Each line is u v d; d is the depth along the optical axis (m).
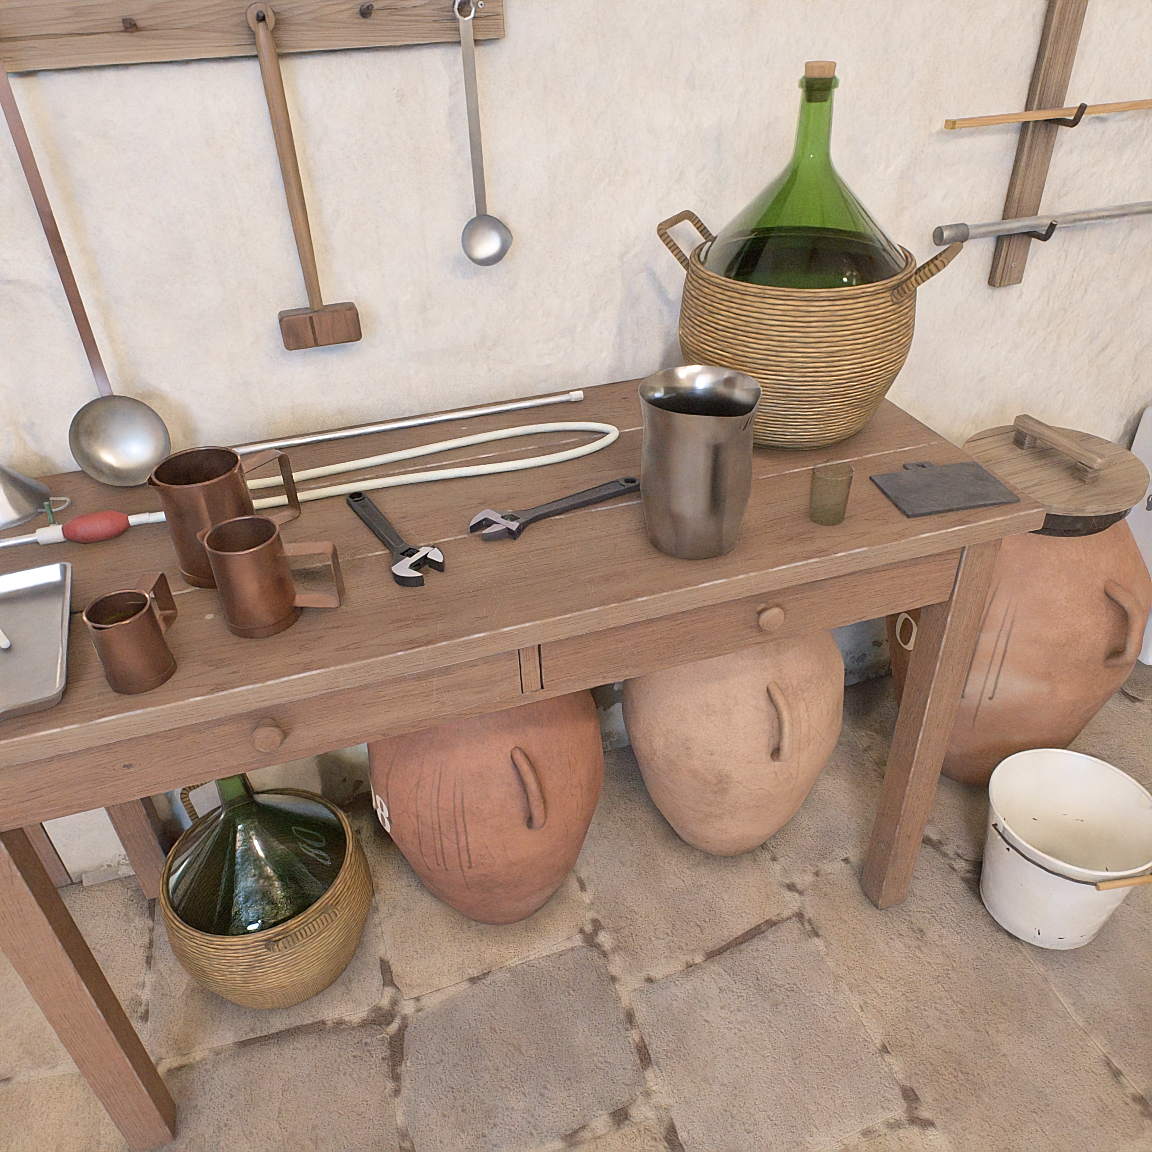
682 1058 1.517
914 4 1.431
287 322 1.318
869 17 1.420
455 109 1.311
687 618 1.186
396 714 1.121
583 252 1.478
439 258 1.414
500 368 1.539
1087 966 1.626
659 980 1.630
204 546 1.013
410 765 1.440
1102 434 2.064
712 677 1.534
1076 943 1.642
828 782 1.987
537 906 1.690
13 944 1.122
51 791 1.027
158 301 1.323
